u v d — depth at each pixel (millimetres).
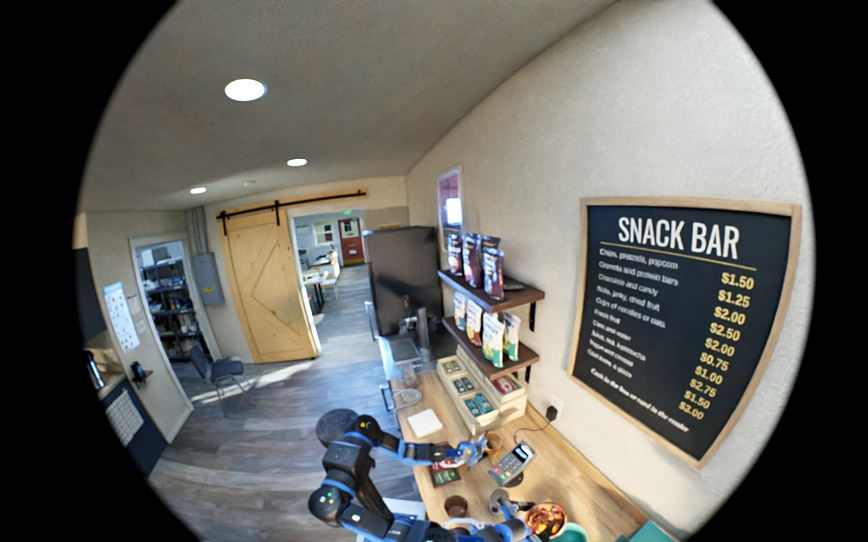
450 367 1298
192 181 1202
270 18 292
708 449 208
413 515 740
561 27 437
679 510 203
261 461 1218
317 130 1119
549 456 705
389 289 1935
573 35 448
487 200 1157
